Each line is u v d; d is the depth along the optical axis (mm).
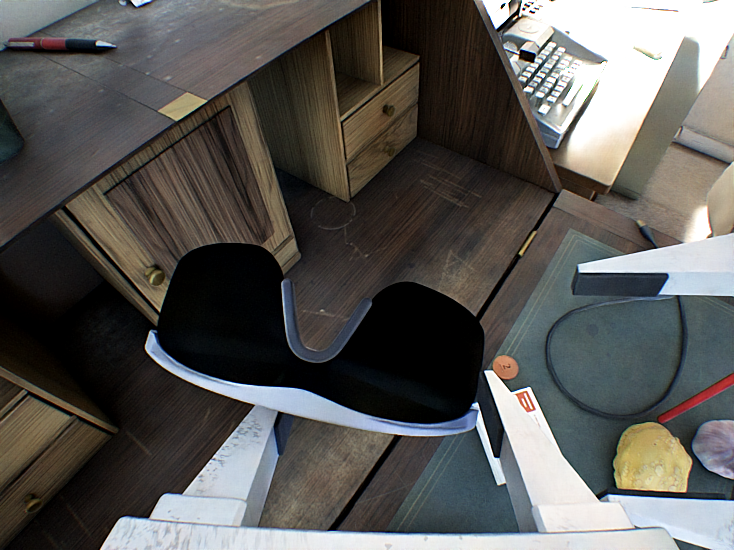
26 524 364
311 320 485
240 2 341
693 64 1132
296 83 476
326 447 401
